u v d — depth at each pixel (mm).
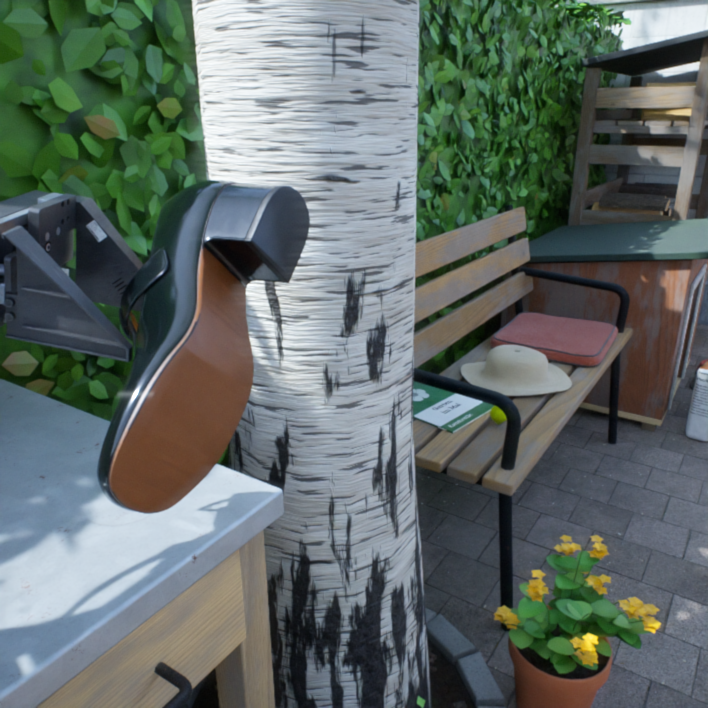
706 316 3740
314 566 932
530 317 2320
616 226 3018
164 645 528
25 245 373
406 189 788
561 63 3145
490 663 1463
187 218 442
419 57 2021
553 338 2093
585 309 2492
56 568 509
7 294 395
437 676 1385
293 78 670
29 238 379
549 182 3390
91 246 463
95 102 1127
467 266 1996
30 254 372
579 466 2271
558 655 1213
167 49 1197
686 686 1404
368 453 887
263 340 810
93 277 473
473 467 1424
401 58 715
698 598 1656
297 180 714
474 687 1340
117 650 485
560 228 3191
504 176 2786
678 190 2990
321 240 744
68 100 1049
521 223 2383
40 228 408
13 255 389
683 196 2986
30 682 415
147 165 1187
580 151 3176
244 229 417
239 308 447
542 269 2538
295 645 990
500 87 2527
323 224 737
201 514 577
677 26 3762
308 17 648
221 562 570
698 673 1436
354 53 672
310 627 970
